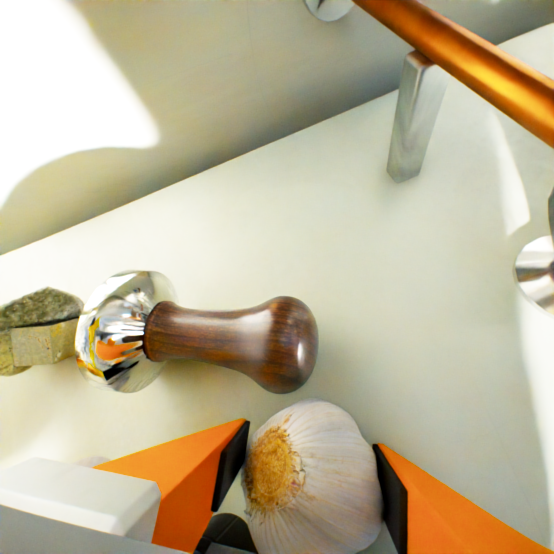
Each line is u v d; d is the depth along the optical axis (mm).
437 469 104
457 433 108
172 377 146
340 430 86
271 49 180
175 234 193
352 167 183
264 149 212
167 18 154
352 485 75
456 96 190
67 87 166
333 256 156
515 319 121
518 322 120
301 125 232
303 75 199
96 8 143
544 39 195
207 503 71
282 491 76
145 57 165
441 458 105
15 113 169
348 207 169
